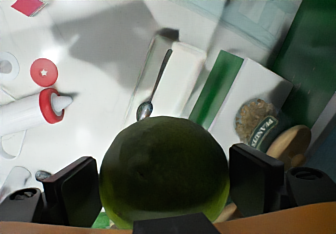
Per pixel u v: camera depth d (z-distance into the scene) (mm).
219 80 295
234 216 247
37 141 322
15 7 199
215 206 69
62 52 264
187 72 316
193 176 67
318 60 251
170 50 290
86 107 312
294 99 285
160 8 264
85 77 289
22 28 233
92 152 357
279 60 333
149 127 83
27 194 51
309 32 273
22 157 331
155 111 338
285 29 317
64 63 272
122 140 82
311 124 245
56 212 53
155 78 309
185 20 279
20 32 234
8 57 243
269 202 53
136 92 311
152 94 306
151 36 281
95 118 325
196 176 67
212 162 73
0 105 275
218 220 241
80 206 67
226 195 77
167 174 67
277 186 52
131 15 261
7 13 217
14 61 249
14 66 252
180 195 63
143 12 262
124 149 78
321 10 255
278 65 333
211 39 301
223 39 305
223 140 296
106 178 76
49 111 243
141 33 276
